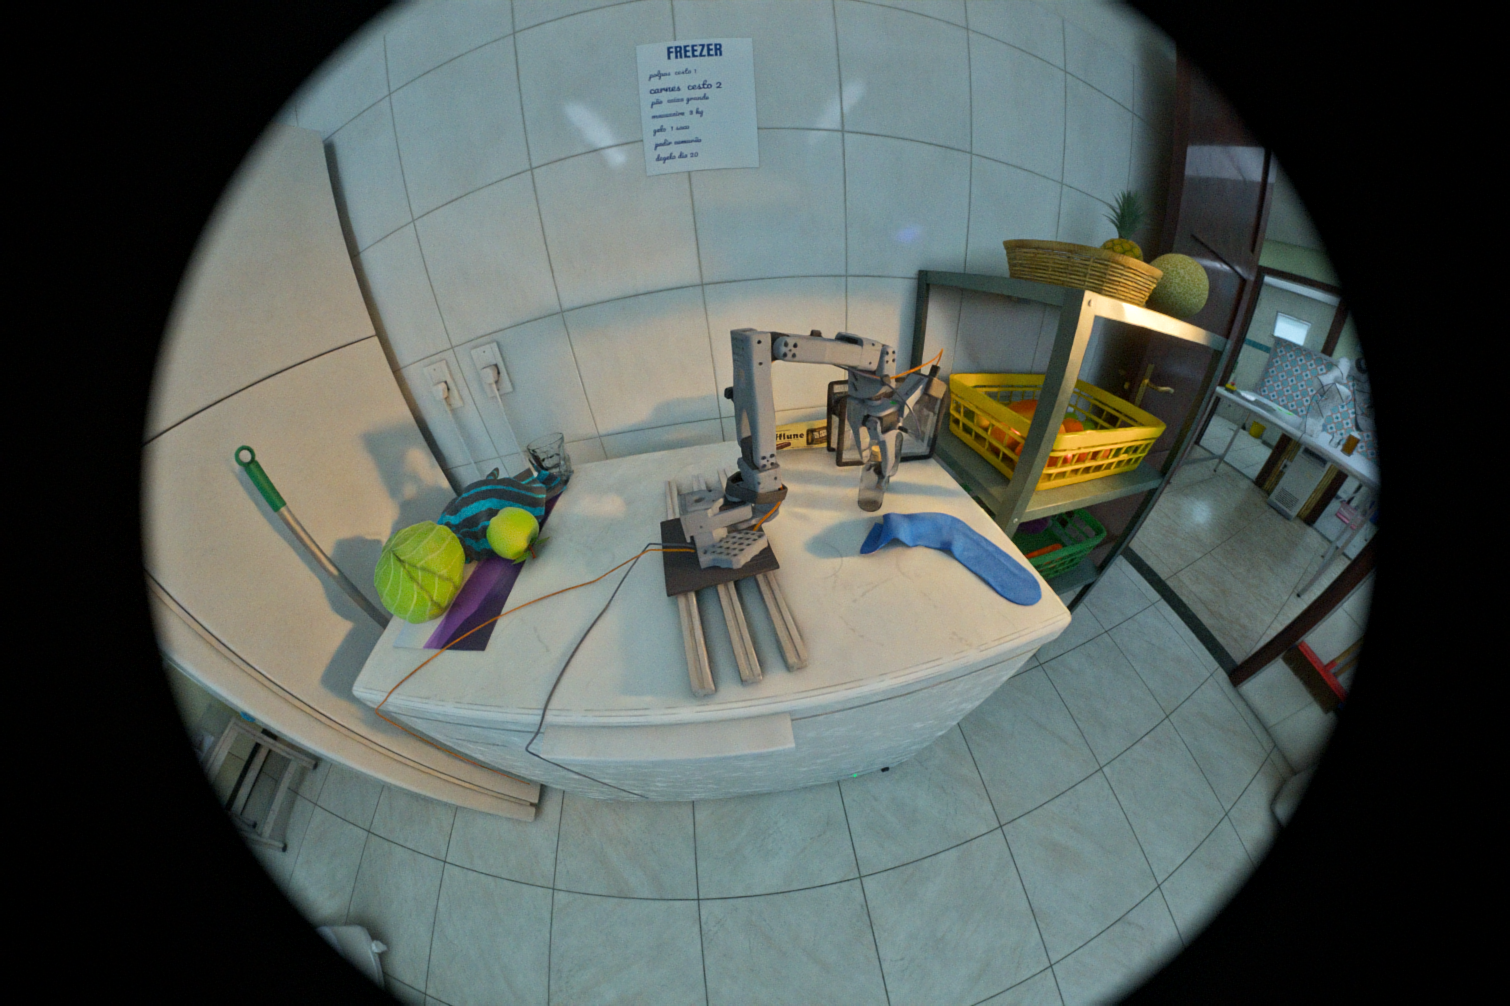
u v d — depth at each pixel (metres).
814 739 0.394
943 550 0.419
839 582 0.396
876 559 0.419
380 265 0.405
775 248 0.565
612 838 0.692
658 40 0.289
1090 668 0.925
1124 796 0.539
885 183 0.494
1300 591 0.665
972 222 0.540
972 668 0.310
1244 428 2.531
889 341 0.704
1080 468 0.512
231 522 0.179
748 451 0.363
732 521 0.397
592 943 0.435
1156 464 0.896
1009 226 0.541
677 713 0.282
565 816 0.728
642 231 0.513
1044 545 0.860
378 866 0.413
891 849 0.639
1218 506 1.444
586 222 0.483
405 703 0.260
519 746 0.349
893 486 0.543
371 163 0.271
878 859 0.623
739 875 0.622
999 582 0.361
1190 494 1.609
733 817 0.759
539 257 0.502
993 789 0.709
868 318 0.668
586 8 0.219
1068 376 0.339
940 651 0.307
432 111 0.261
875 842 0.663
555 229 0.477
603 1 0.217
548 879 0.562
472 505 0.461
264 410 0.233
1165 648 0.867
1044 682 0.940
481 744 0.355
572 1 0.203
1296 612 0.629
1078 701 0.844
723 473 0.581
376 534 0.474
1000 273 0.611
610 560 0.452
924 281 0.597
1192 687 0.695
